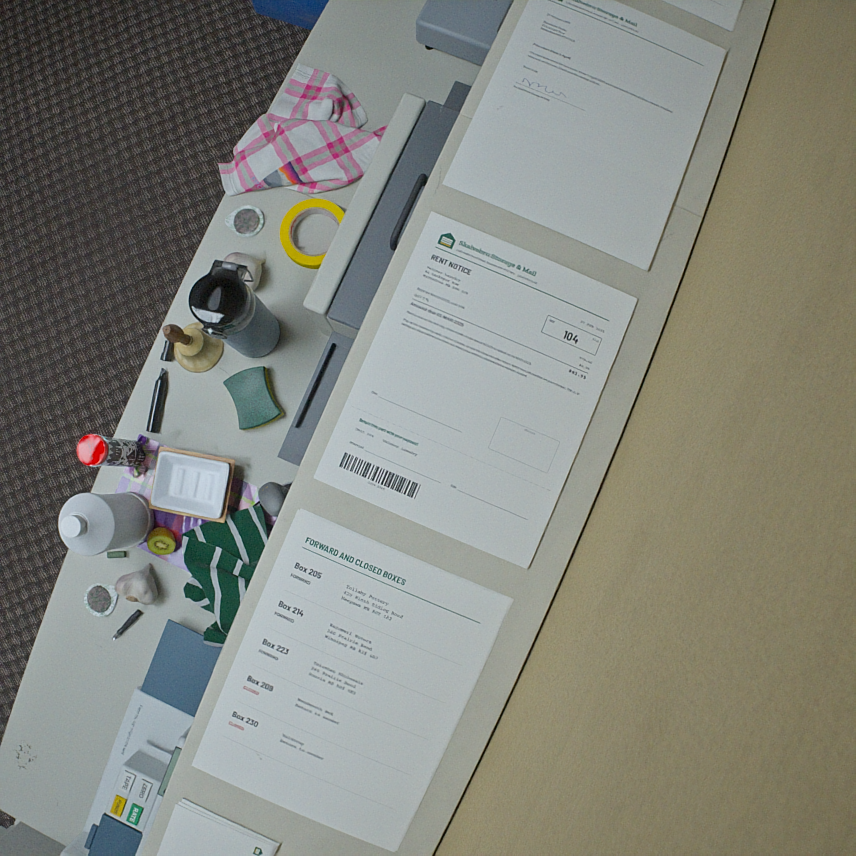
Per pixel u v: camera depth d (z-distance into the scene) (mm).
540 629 706
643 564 499
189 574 1164
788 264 448
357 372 714
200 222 2106
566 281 718
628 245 719
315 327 1193
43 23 2160
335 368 1113
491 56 739
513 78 732
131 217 2107
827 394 332
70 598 1160
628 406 712
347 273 991
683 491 482
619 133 728
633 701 407
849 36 467
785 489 338
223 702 689
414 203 998
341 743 687
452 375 711
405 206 965
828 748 221
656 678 391
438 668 693
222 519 1132
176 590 1162
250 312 974
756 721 273
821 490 303
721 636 339
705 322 589
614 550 581
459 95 1188
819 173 446
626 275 722
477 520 701
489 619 696
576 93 731
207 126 2128
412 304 716
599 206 722
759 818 238
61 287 2092
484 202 727
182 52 2148
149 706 1116
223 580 1137
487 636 695
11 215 2109
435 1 1158
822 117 474
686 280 710
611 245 719
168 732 1113
